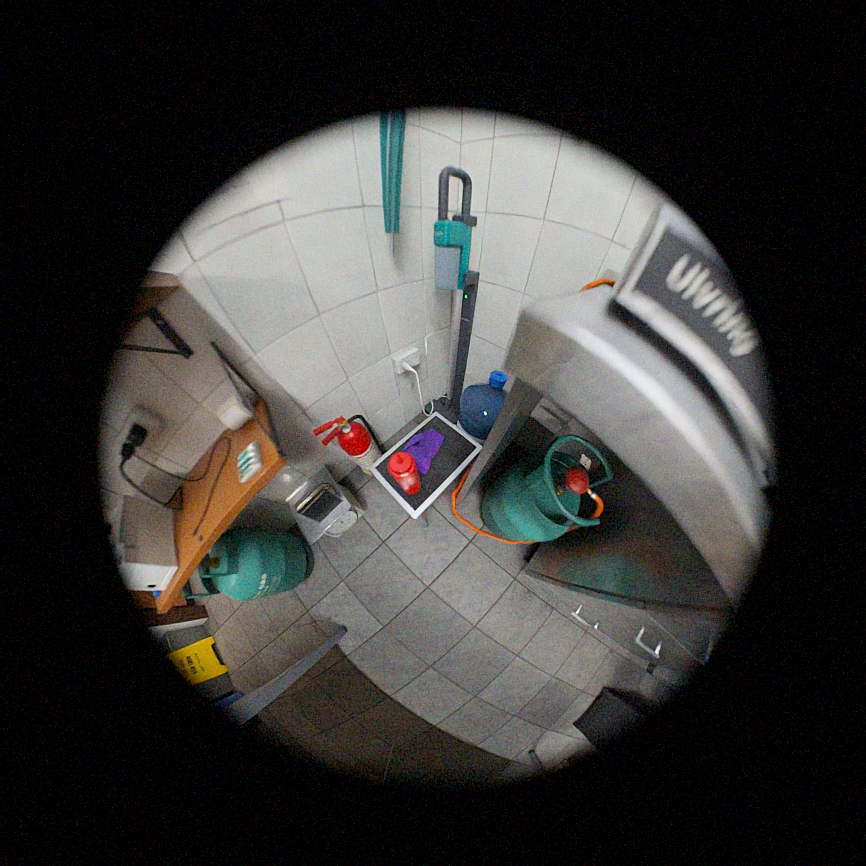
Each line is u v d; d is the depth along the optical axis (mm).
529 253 330
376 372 657
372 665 472
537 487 447
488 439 235
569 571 395
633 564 218
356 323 452
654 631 121
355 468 953
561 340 60
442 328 751
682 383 51
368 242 283
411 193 214
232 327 200
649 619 125
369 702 353
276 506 613
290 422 486
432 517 841
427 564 734
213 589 235
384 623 590
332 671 423
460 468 678
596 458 652
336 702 322
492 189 210
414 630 580
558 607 598
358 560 728
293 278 236
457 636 567
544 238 267
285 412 451
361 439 650
